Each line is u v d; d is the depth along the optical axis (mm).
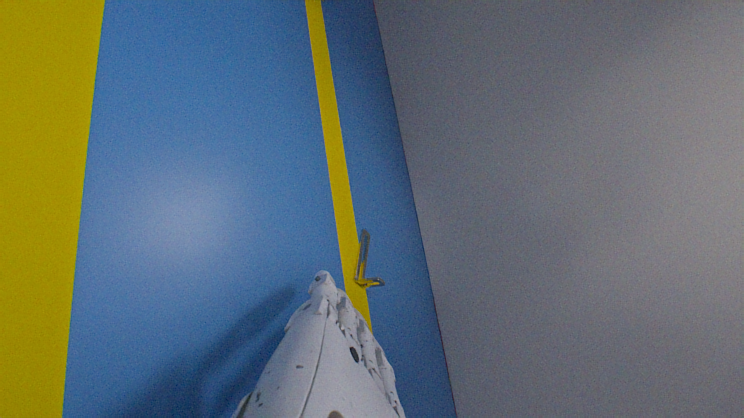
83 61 112
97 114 112
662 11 305
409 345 305
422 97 459
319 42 298
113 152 114
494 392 354
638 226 297
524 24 384
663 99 297
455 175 414
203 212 141
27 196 90
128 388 100
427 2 474
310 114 249
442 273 409
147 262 115
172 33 150
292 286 180
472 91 414
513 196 368
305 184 218
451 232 408
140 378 103
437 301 408
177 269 124
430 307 391
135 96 126
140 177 120
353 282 241
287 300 174
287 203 195
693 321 267
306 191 217
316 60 282
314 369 69
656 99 300
